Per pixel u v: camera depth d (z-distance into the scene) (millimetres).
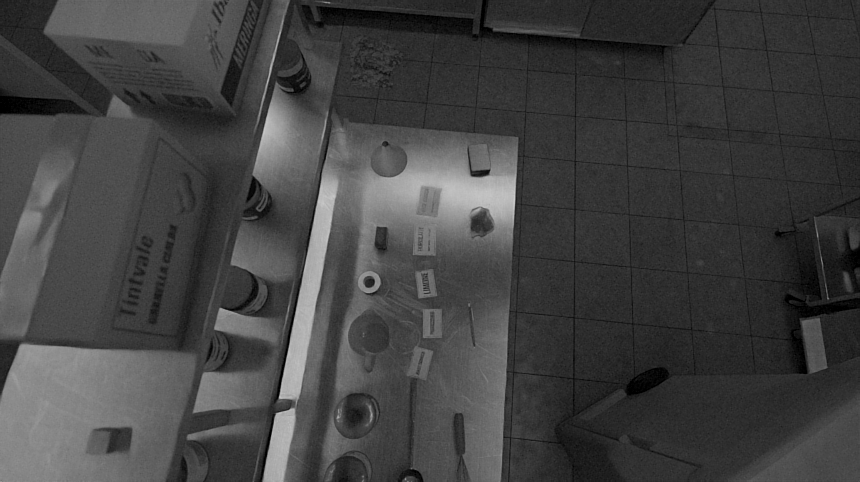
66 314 501
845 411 989
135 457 618
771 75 2794
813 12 2946
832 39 2879
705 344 2292
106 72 696
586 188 2560
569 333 2310
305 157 1148
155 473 612
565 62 2826
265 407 964
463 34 2893
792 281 2393
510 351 2282
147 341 582
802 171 2591
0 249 524
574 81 2782
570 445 1979
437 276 1488
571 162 2610
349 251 1515
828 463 952
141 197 562
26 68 2194
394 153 1558
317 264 1501
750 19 2928
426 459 1319
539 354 2278
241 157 760
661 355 2276
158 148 592
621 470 1460
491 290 1474
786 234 2413
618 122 2692
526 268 2416
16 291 508
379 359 1407
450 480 1302
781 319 2331
